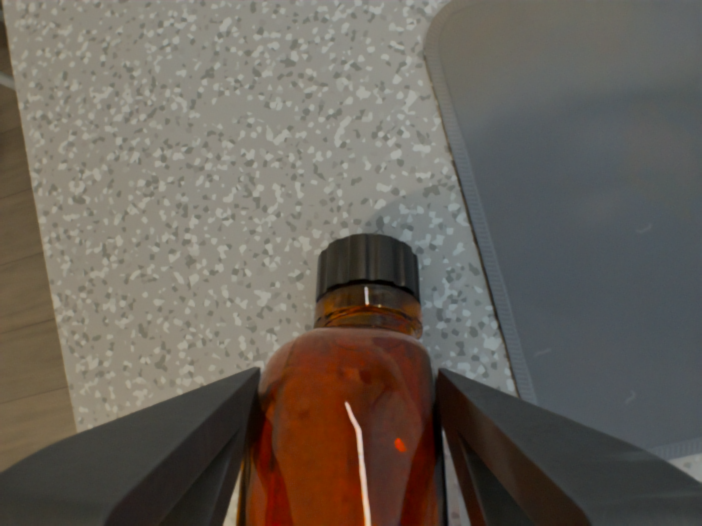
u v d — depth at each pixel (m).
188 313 0.205
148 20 0.218
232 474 0.121
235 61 0.209
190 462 0.096
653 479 0.077
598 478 0.078
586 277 0.178
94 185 0.217
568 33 0.185
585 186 0.181
